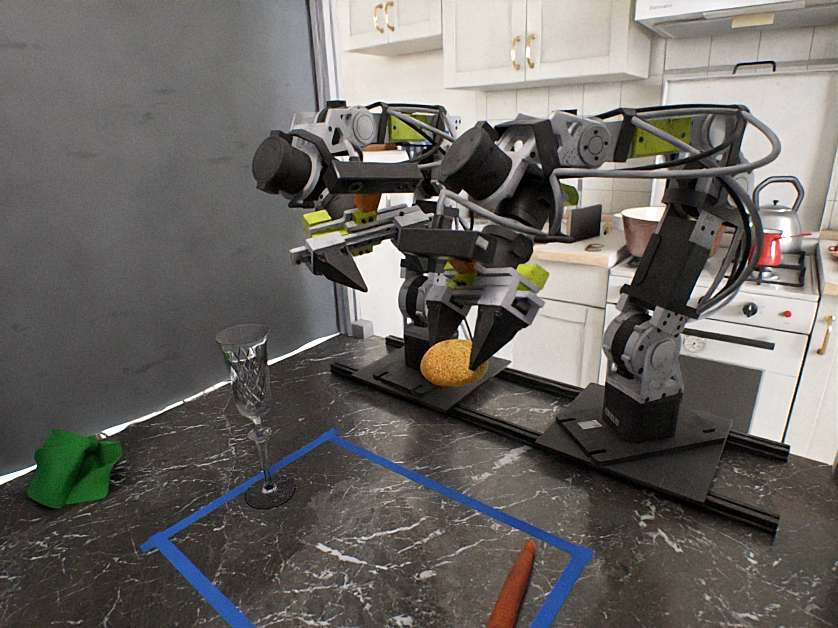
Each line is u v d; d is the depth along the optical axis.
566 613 0.503
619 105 1.966
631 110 0.531
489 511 0.646
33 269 0.736
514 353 1.938
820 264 1.446
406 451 0.777
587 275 1.662
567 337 1.783
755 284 1.412
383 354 1.118
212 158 0.916
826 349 1.321
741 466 0.703
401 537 0.611
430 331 0.592
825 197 1.621
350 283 0.587
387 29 2.115
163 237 0.872
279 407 0.919
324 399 0.940
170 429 0.862
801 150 1.628
